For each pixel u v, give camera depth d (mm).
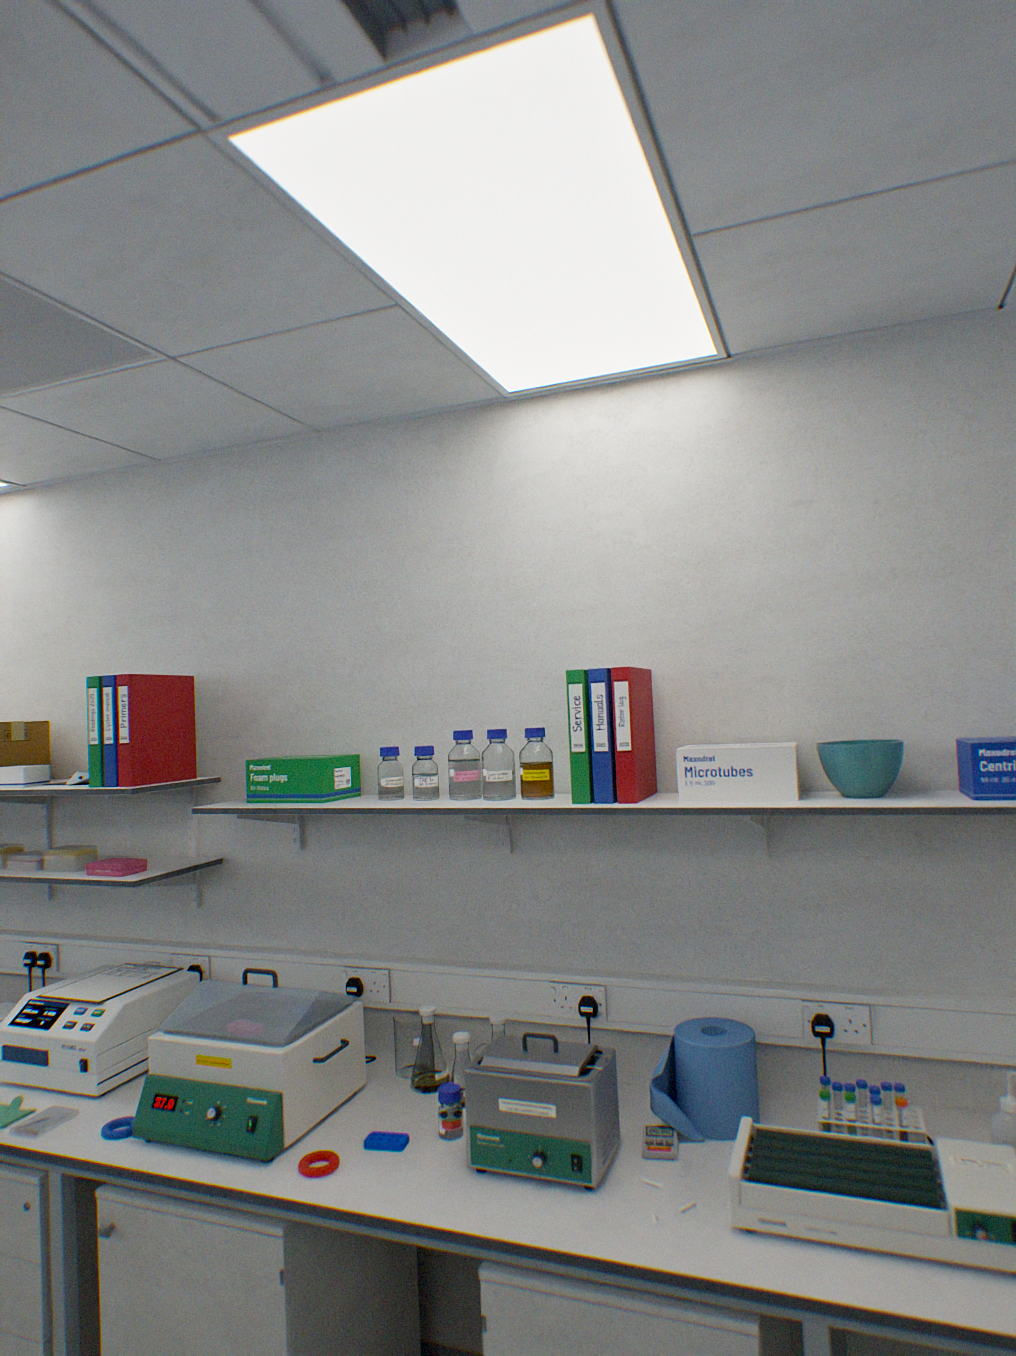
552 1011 2236
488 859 2385
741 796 1940
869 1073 2027
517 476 2383
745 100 1235
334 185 1395
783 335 2047
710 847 2171
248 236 1527
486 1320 1591
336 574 2583
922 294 1865
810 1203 1493
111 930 2858
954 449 1997
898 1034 1954
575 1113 1701
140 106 1193
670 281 1763
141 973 2553
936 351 2015
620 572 2272
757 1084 1935
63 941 2852
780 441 2136
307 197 1424
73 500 2967
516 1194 1695
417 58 1131
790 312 1926
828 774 1930
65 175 1351
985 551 1969
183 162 1317
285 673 2638
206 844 2728
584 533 2310
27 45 1076
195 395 2256
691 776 1978
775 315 1938
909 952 2003
